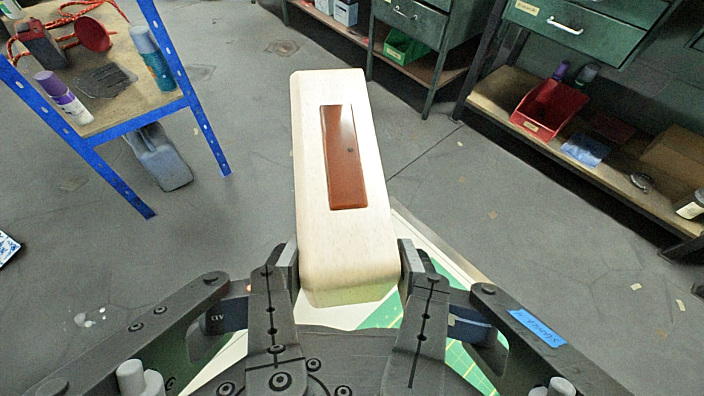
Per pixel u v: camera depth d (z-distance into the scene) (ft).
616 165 4.315
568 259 4.040
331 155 0.504
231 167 4.727
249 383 0.194
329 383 0.228
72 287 3.611
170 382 0.283
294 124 0.544
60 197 4.312
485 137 5.302
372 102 5.733
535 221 4.359
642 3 2.948
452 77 5.155
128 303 3.530
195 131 5.130
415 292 0.344
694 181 4.059
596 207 4.536
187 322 0.297
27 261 3.771
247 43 6.731
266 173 4.684
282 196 4.453
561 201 4.576
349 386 0.227
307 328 0.290
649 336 3.523
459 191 4.616
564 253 4.088
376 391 0.223
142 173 4.602
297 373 0.203
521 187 4.702
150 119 3.334
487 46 4.351
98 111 3.194
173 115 5.344
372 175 0.499
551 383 0.234
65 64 3.581
